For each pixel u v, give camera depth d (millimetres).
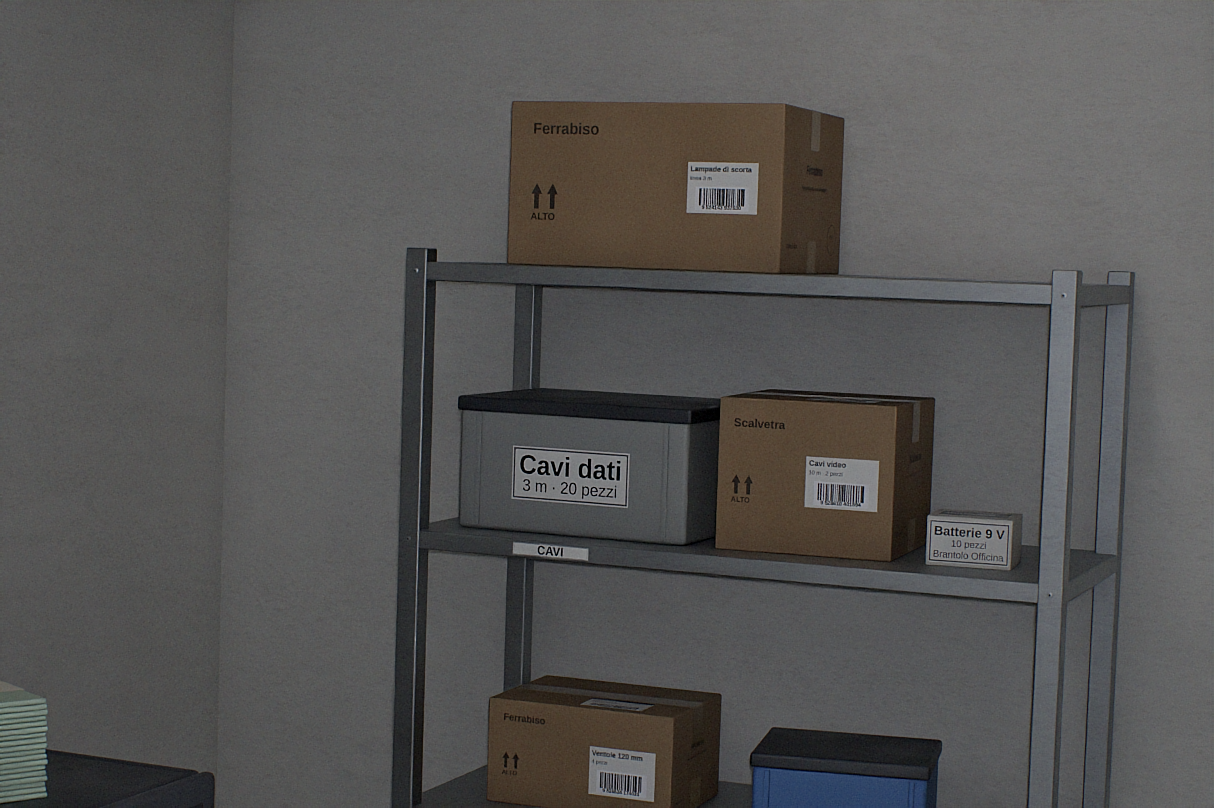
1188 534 3491
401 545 3505
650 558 3348
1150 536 3513
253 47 4085
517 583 3859
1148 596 3518
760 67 3721
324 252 4047
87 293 3744
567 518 3471
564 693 3616
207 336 4076
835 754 3379
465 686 3979
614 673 3869
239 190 4109
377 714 4048
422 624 3519
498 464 3514
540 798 3543
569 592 3894
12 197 3553
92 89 3725
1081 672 3564
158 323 3935
